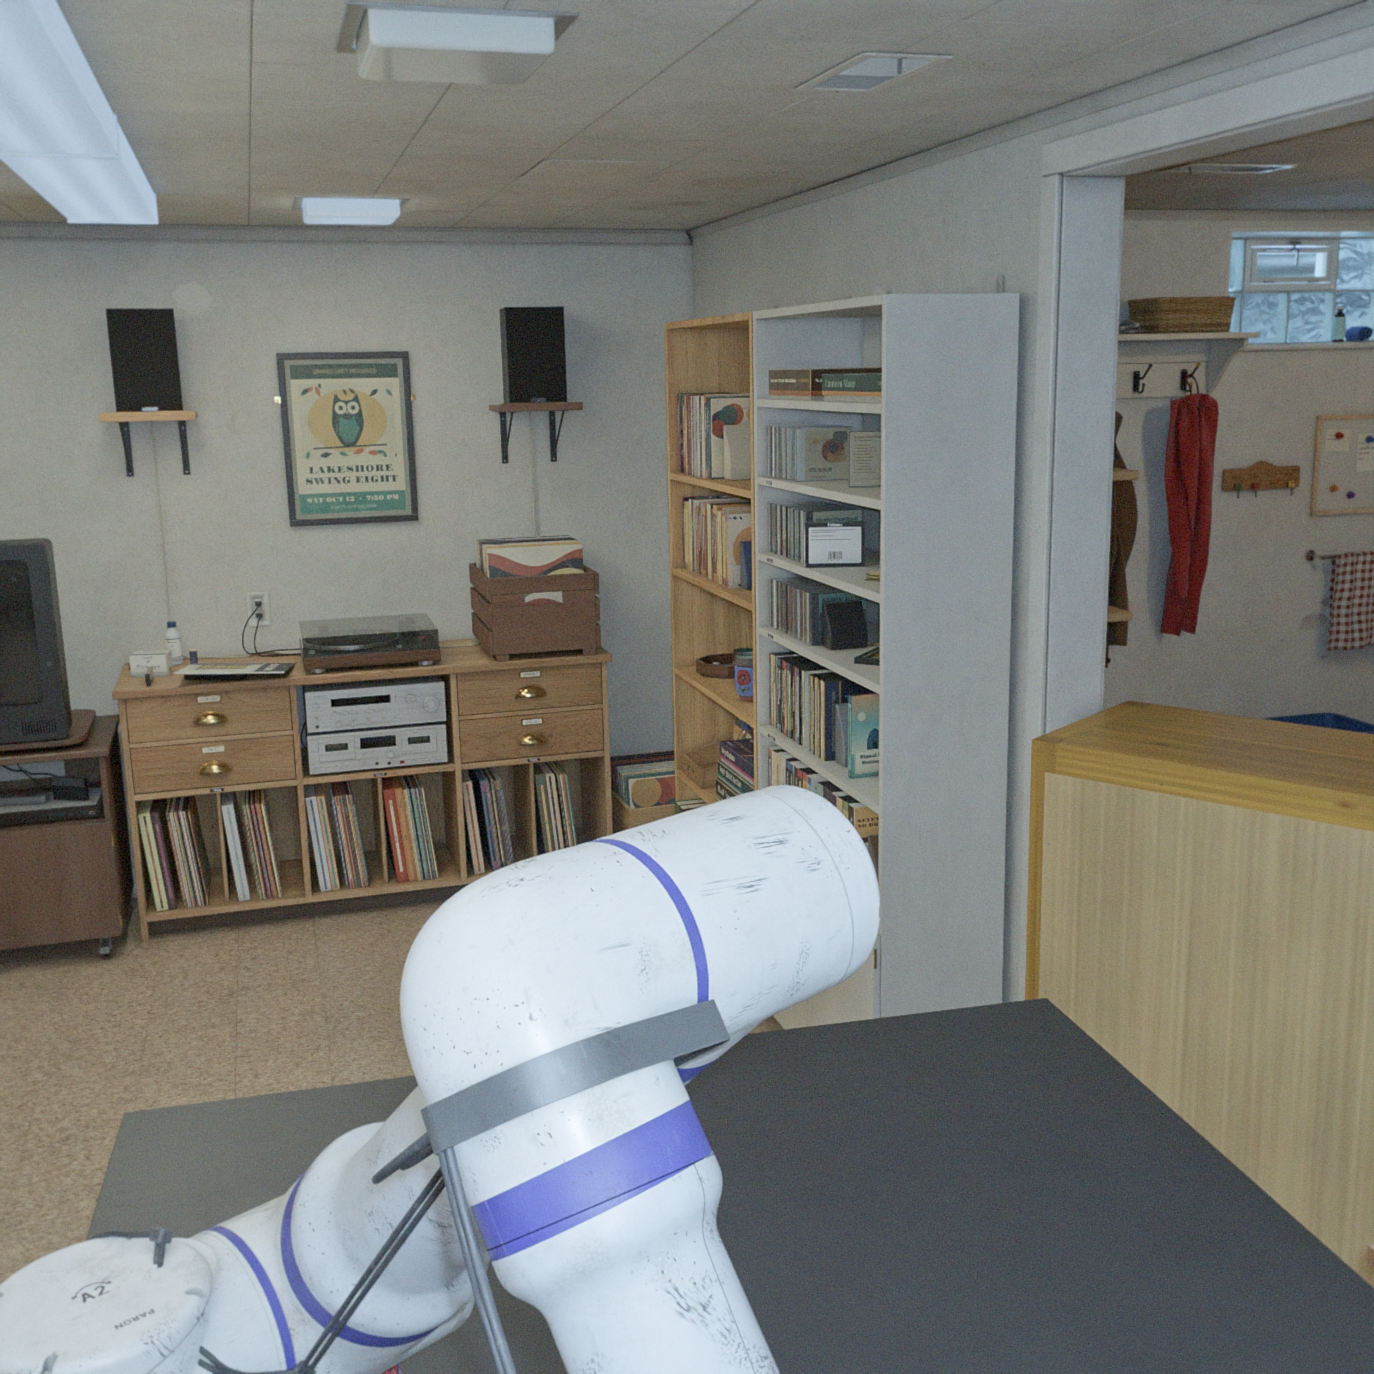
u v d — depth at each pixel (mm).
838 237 3839
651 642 5309
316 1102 1925
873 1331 1449
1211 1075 2676
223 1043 3855
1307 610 5191
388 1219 1006
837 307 3083
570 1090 643
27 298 4526
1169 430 4767
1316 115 2154
